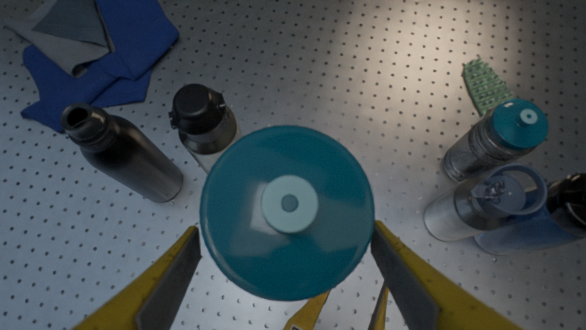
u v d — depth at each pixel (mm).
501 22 713
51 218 616
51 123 668
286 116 671
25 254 599
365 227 140
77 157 650
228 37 720
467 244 584
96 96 675
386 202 609
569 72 675
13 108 684
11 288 582
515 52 691
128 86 689
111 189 629
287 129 147
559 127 641
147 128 663
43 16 745
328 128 653
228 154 144
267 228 135
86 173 640
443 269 573
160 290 108
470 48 697
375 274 573
